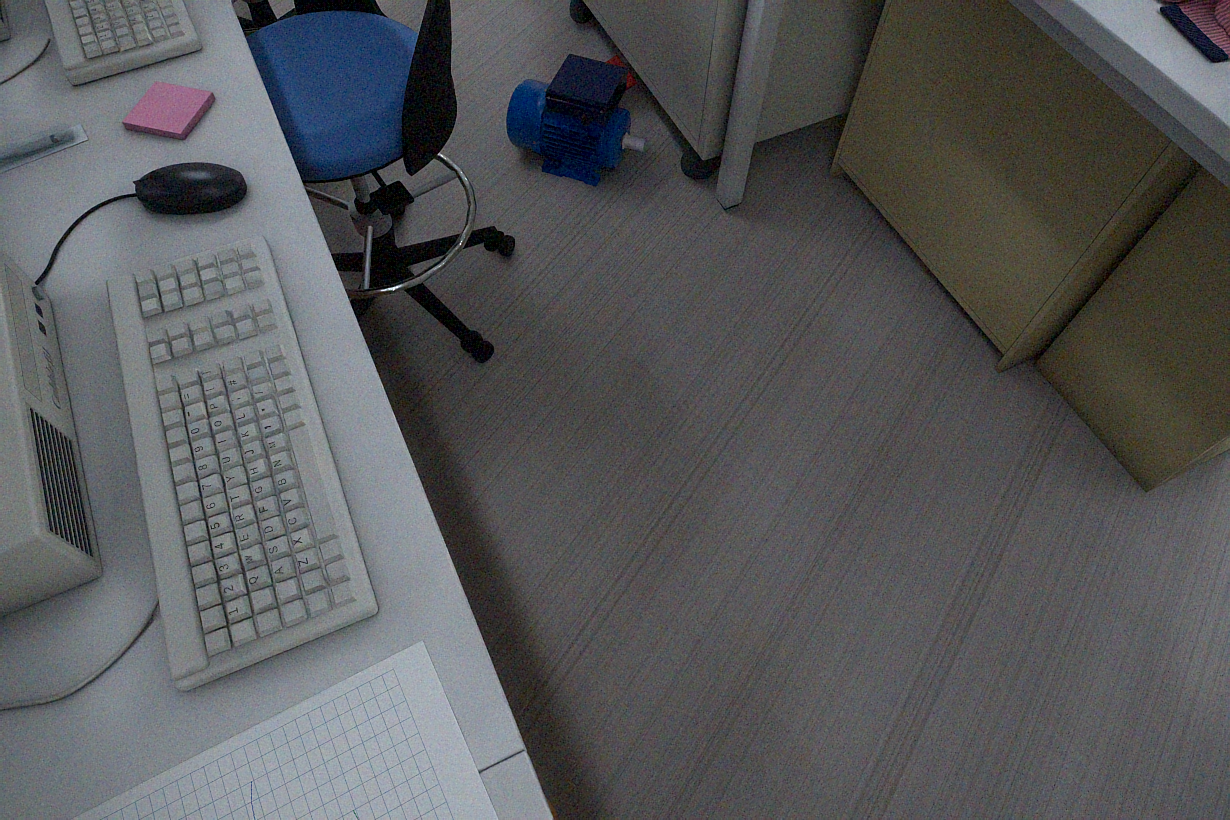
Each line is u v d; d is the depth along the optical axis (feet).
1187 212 4.315
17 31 3.396
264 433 2.357
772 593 4.907
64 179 2.969
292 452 2.350
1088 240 4.622
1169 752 4.479
